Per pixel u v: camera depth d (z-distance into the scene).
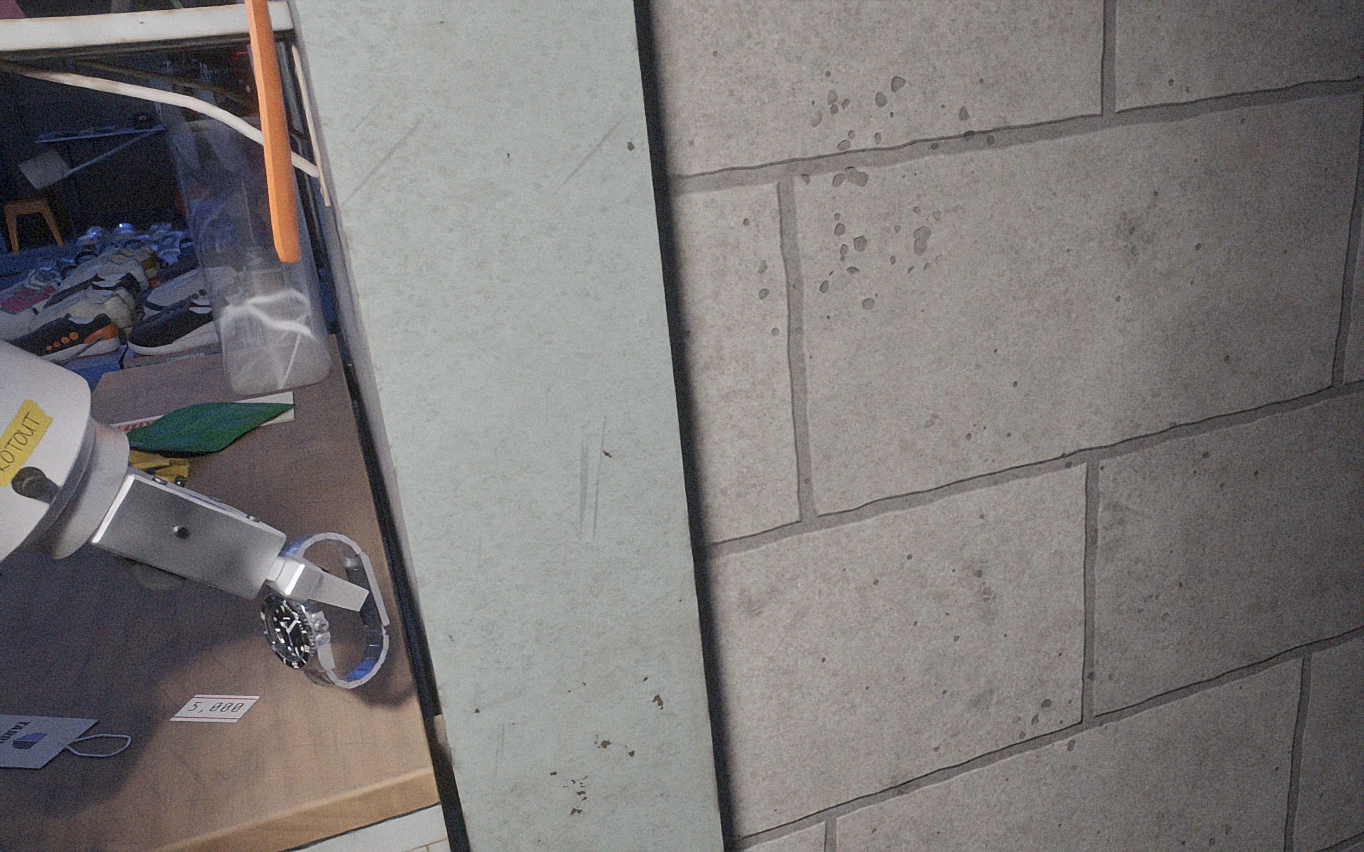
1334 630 0.854
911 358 0.643
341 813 0.585
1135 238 0.676
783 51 0.561
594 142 0.453
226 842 0.566
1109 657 0.774
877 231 0.610
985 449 0.682
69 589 0.846
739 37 0.550
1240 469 0.766
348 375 1.473
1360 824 0.940
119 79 8.234
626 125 0.456
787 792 0.705
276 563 0.505
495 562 0.492
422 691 1.534
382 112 0.421
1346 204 0.729
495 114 0.436
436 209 0.438
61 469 0.423
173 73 3.154
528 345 0.468
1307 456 0.786
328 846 0.599
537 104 0.441
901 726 0.724
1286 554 0.809
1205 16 0.646
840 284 0.612
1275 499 0.788
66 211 8.323
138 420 1.226
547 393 0.478
